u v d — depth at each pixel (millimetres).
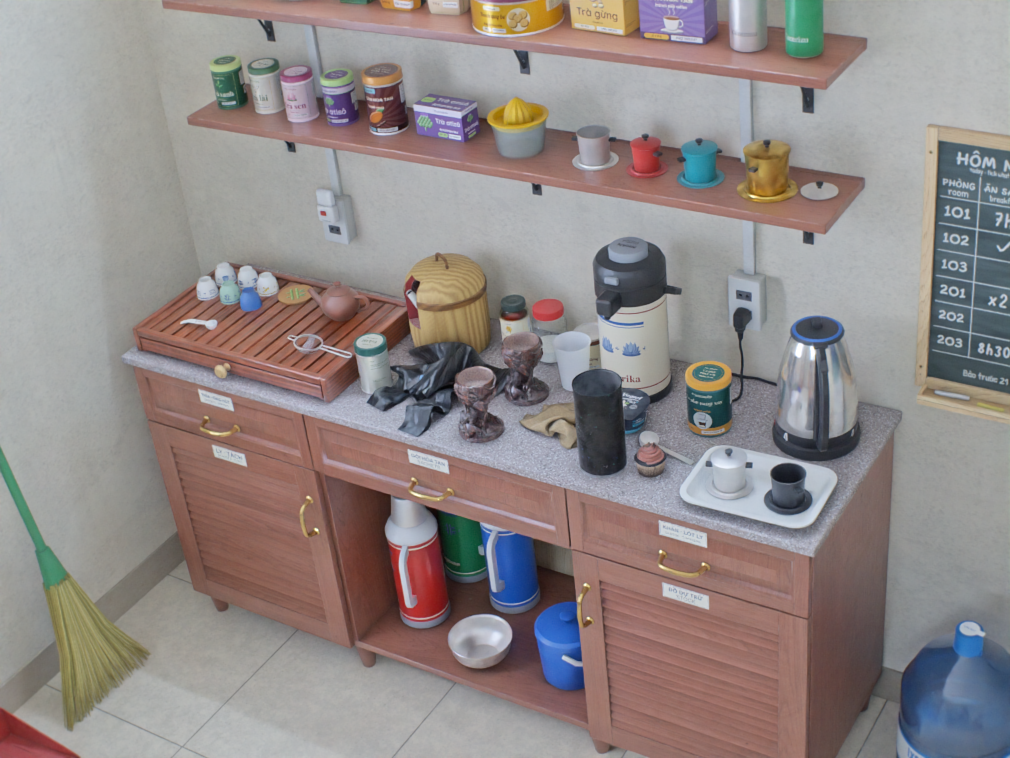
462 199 3593
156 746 3794
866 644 3439
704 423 3196
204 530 3988
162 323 3741
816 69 2739
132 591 4251
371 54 3514
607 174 3126
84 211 3816
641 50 2898
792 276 3213
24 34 3530
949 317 3046
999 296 2962
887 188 2988
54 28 3605
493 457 3232
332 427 3473
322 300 3644
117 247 3942
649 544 3125
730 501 3020
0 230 3594
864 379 3248
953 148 2856
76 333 3879
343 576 3781
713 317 3379
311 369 3490
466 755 3671
